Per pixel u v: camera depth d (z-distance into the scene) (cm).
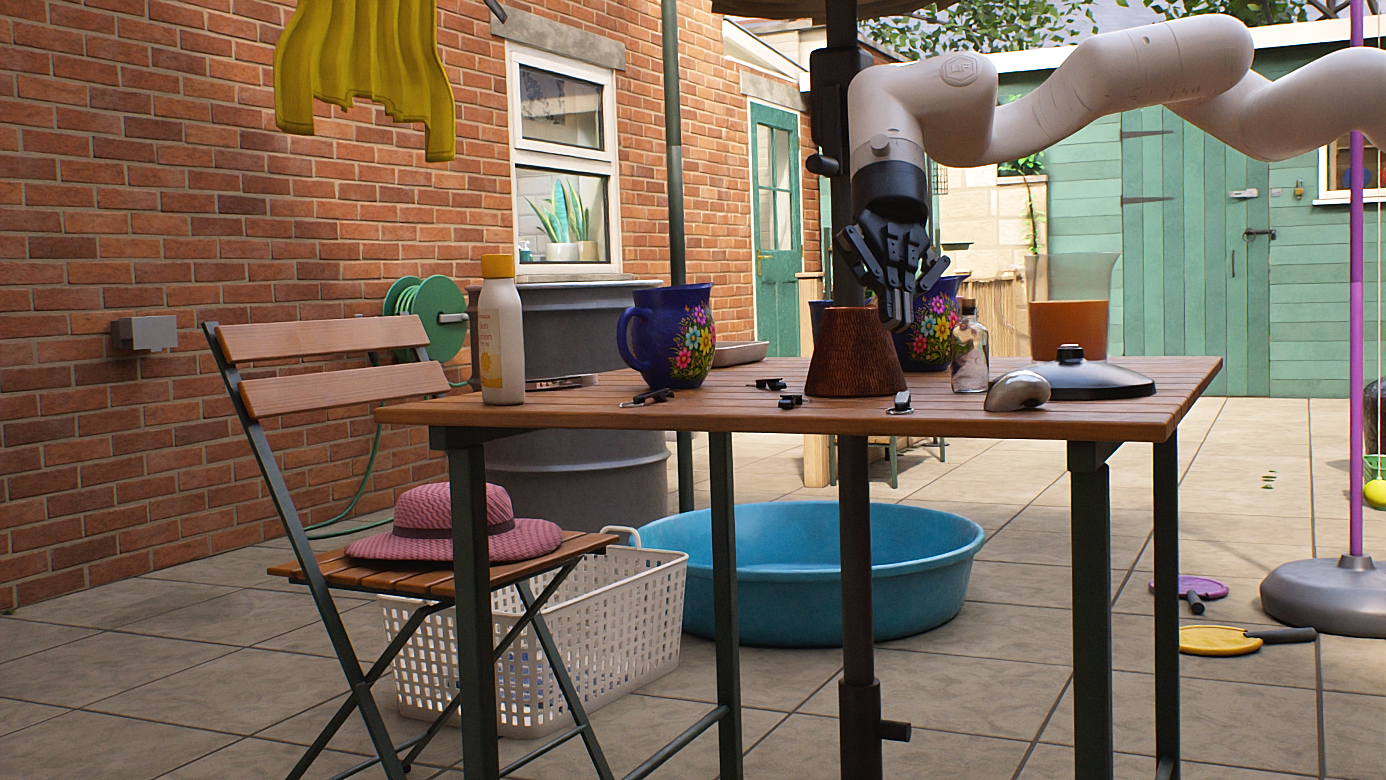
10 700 265.1
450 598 166.8
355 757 226.9
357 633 308.7
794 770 214.4
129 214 377.6
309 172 445.5
